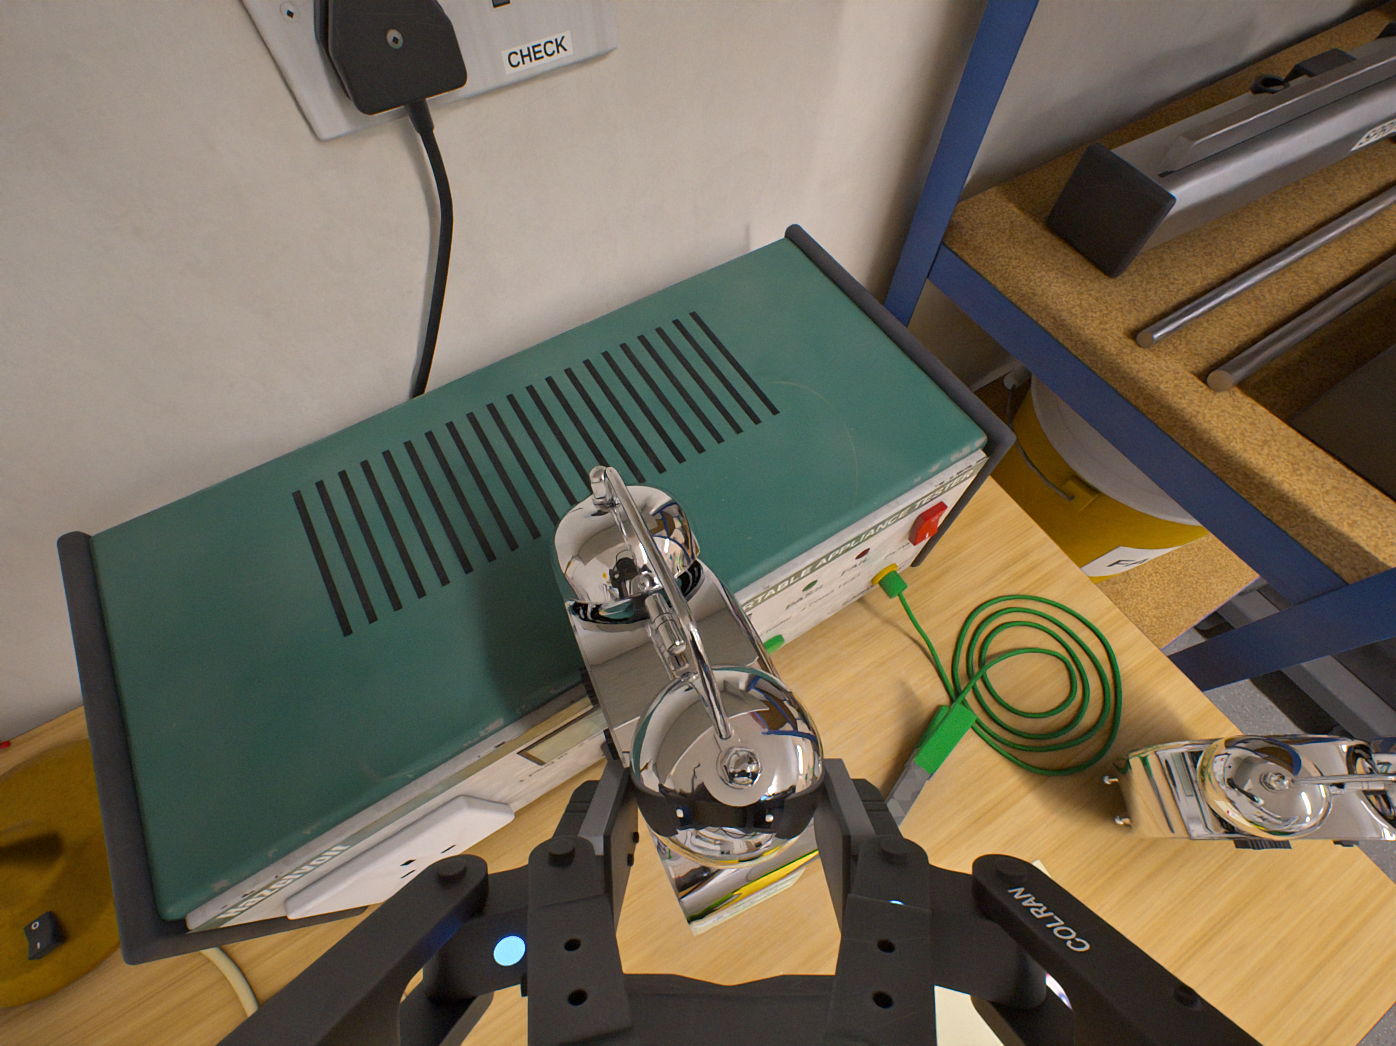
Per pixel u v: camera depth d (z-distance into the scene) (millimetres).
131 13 216
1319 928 372
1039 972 101
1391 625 354
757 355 357
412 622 284
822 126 411
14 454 303
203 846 242
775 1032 77
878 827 128
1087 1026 83
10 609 367
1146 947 367
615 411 338
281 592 290
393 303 345
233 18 229
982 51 397
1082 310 464
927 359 351
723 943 367
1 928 350
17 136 224
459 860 109
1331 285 474
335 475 320
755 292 380
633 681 159
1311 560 374
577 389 345
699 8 312
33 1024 350
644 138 350
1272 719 1304
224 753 258
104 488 339
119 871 235
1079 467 561
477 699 268
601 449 327
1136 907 376
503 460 324
